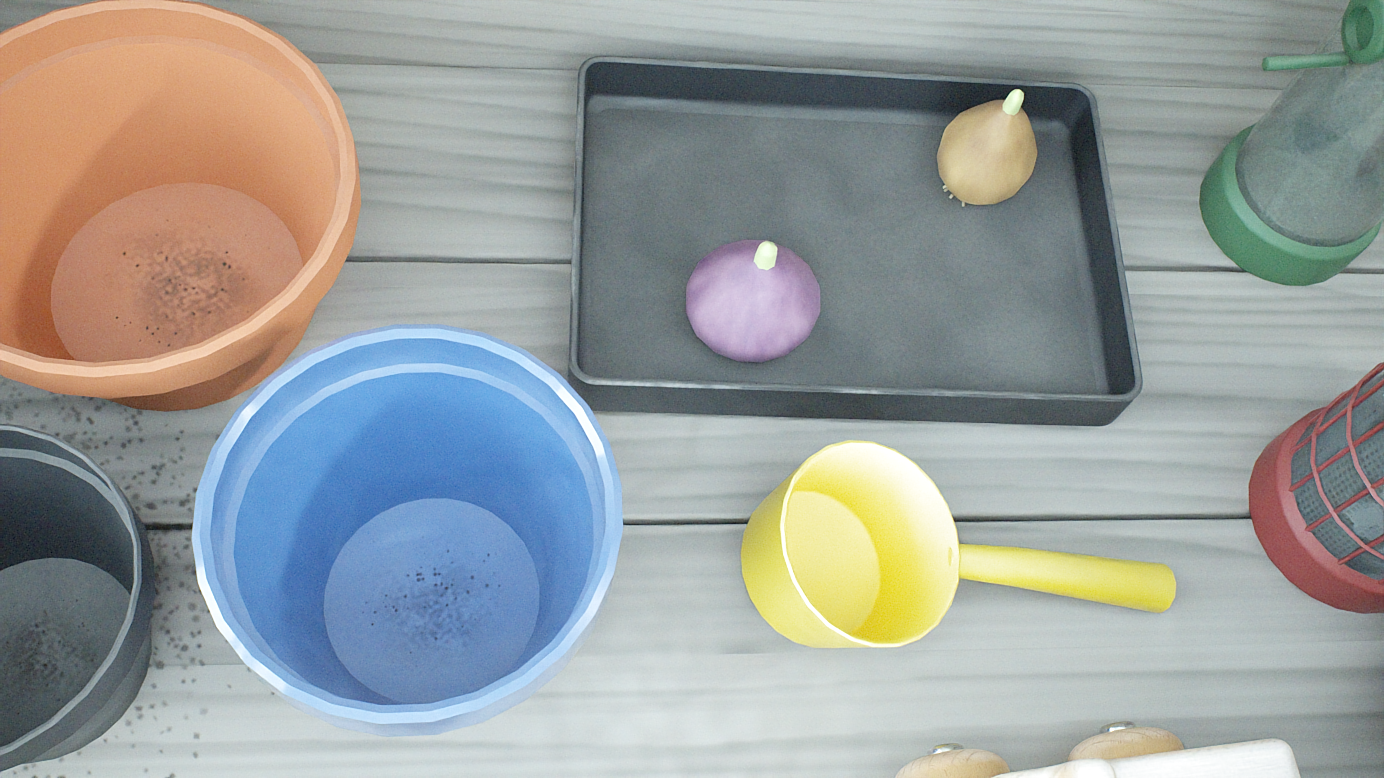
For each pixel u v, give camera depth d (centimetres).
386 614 48.5
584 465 43.8
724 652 50.1
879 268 57.2
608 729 48.5
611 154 58.3
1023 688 50.7
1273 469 53.3
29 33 48.2
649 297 55.5
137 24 49.9
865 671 50.3
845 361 55.2
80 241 53.5
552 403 43.8
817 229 57.7
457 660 48.1
